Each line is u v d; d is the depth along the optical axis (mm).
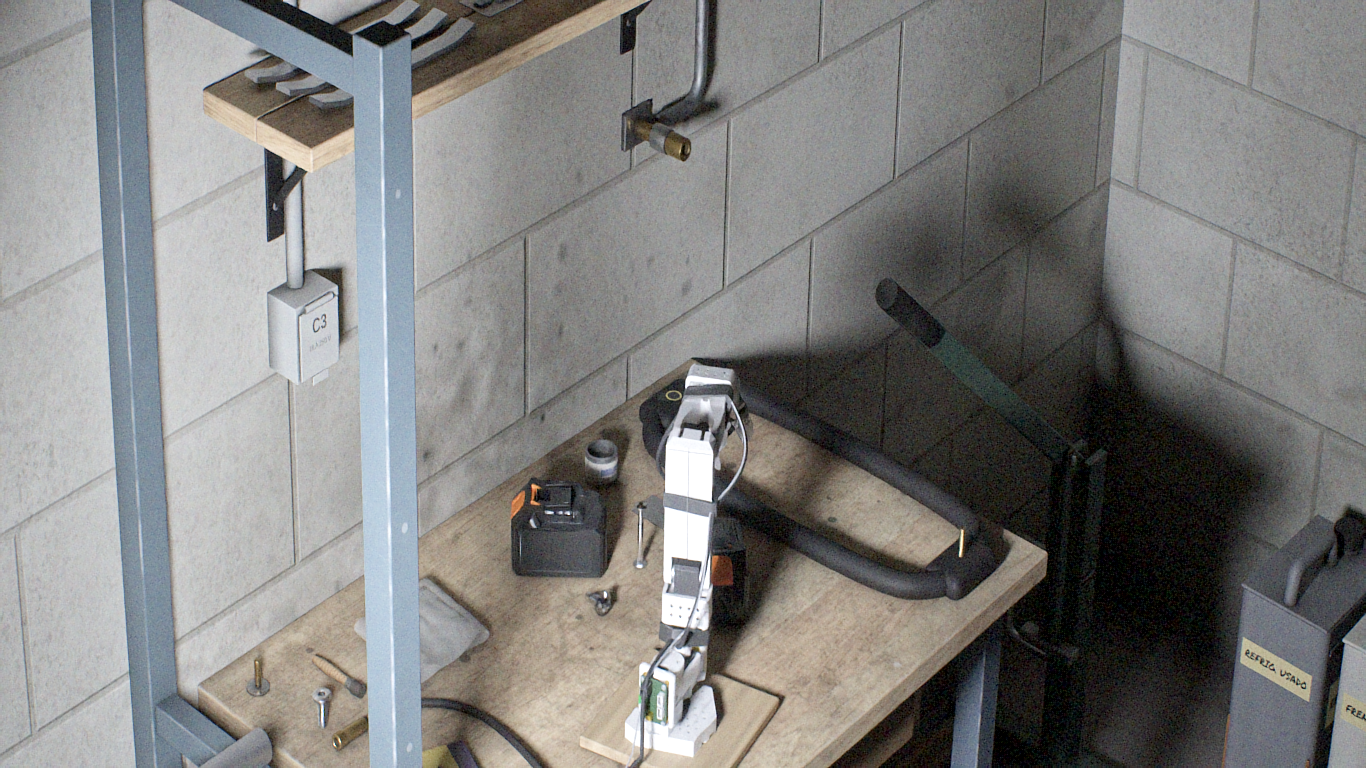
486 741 2975
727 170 3611
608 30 3337
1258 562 4483
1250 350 4386
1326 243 4232
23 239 2669
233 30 2517
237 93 2809
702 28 3445
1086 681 4528
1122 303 4539
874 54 3825
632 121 3408
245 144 2889
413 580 2589
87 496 2828
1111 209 4505
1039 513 4582
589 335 3460
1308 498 4381
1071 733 4269
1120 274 4527
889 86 3877
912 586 3204
